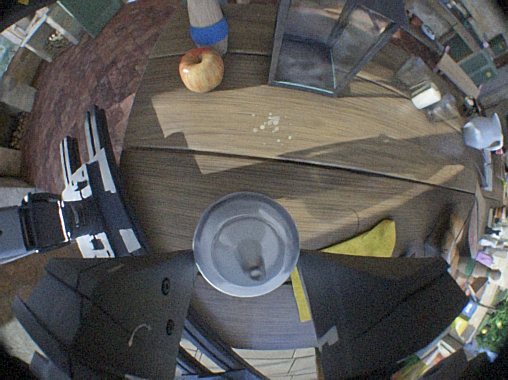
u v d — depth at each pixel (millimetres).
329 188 273
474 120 216
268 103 278
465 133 272
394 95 283
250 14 288
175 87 278
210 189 271
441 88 291
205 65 211
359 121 279
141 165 271
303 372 959
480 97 1058
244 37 284
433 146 280
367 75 284
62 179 1013
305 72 267
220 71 235
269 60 282
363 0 72
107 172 223
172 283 62
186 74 218
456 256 226
